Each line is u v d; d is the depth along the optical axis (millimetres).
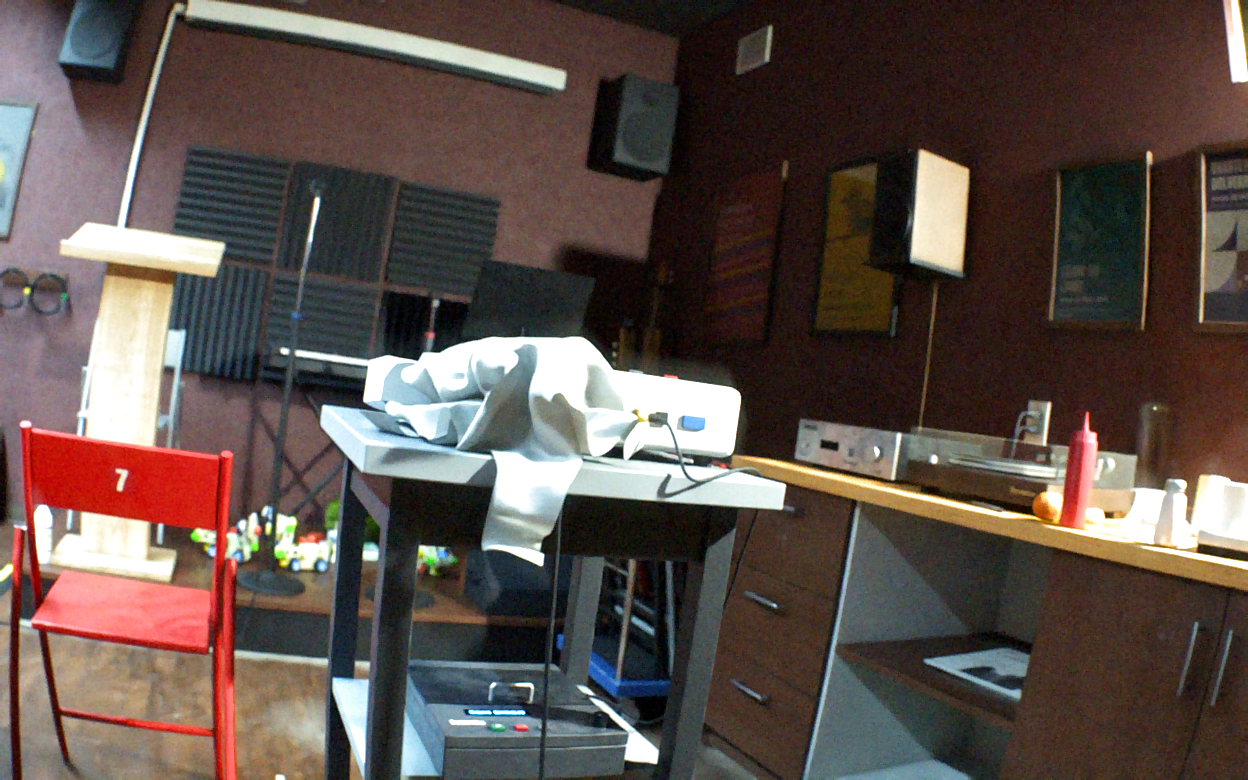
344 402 3952
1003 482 1701
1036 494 1615
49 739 1565
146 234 2695
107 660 2140
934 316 2670
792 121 3524
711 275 3957
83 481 1282
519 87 4160
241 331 3710
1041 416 2217
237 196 3658
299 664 2554
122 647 2274
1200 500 1464
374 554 3430
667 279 4370
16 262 3222
